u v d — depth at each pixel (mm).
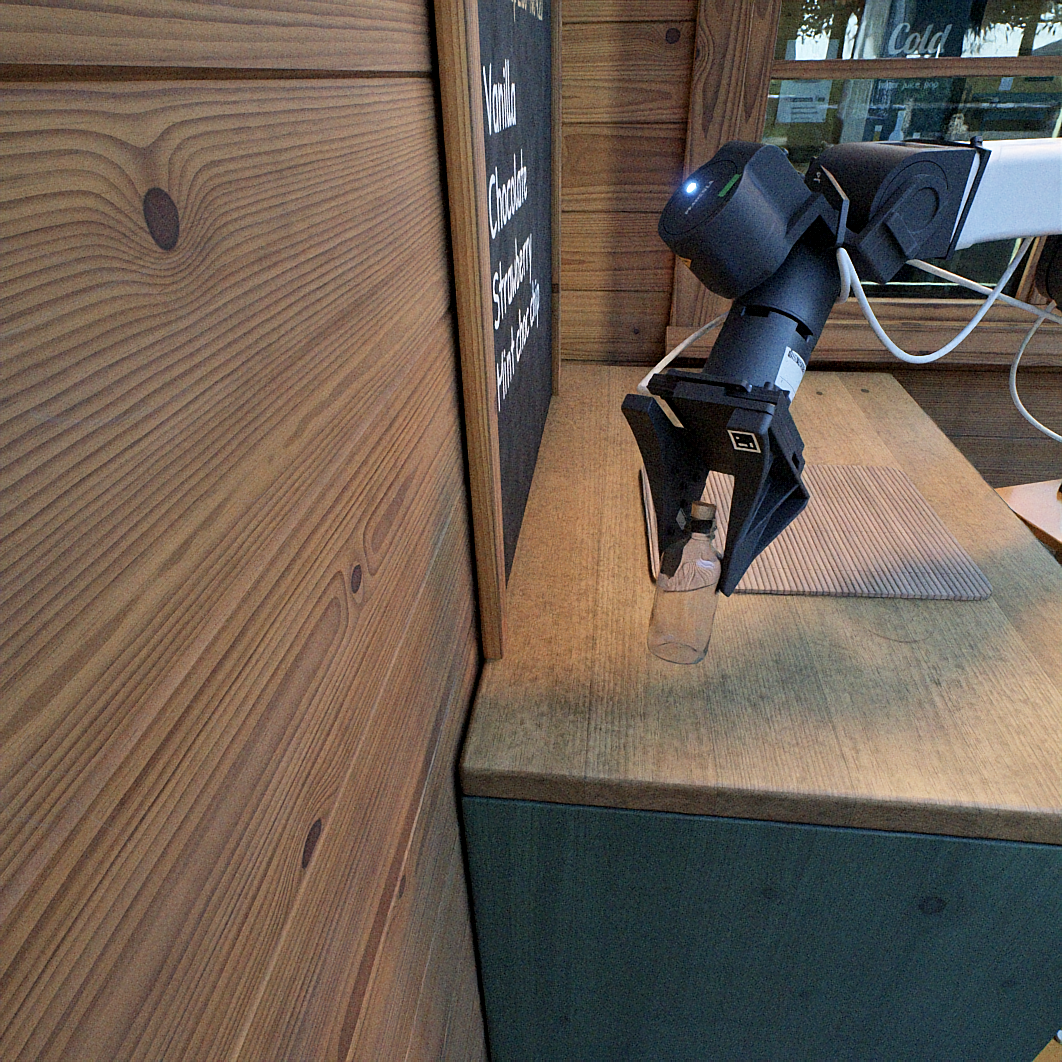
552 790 454
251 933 195
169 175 145
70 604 123
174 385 150
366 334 264
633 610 582
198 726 165
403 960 360
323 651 237
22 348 111
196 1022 170
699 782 441
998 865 449
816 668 523
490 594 502
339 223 234
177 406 151
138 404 138
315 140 212
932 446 830
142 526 141
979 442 1135
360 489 265
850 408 927
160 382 145
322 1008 251
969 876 458
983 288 528
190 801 163
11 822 113
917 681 511
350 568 259
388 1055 340
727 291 407
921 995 544
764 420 359
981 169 397
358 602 269
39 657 117
